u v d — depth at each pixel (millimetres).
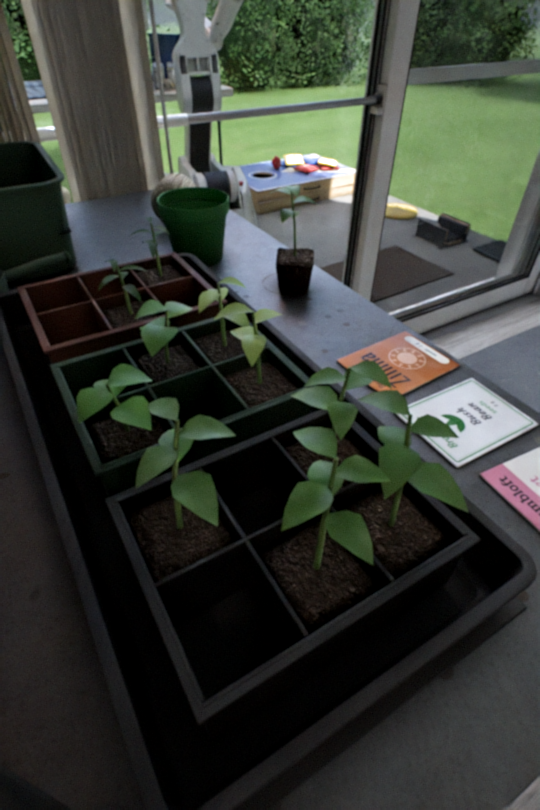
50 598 314
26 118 876
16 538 348
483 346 2070
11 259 622
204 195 698
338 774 245
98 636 249
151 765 208
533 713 266
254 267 693
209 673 270
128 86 884
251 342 351
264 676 220
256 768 207
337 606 255
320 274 677
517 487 384
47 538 348
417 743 255
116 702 226
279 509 356
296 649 229
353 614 242
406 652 284
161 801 199
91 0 801
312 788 240
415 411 453
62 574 327
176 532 287
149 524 291
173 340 445
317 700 265
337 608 255
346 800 237
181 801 228
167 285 518
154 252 499
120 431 352
